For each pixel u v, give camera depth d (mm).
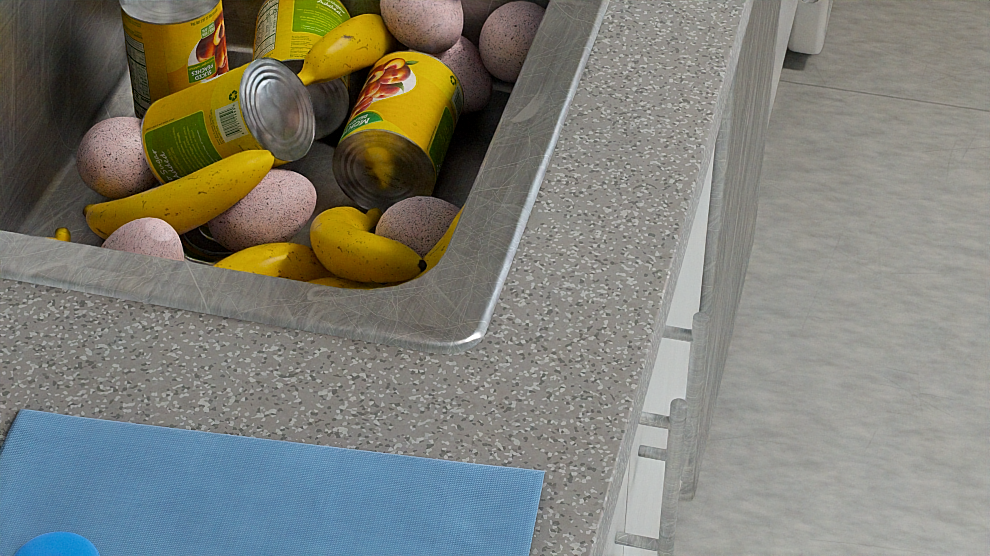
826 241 2594
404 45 1577
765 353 2431
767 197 2663
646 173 1215
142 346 1095
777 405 2362
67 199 1465
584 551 984
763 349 2436
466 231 1168
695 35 1329
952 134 2773
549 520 999
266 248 1369
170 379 1075
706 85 1286
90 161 1422
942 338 2453
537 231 1172
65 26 1474
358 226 1396
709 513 2231
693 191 1206
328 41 1454
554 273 1143
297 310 1112
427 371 1081
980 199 2663
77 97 1507
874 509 2237
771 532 2210
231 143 1389
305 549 980
